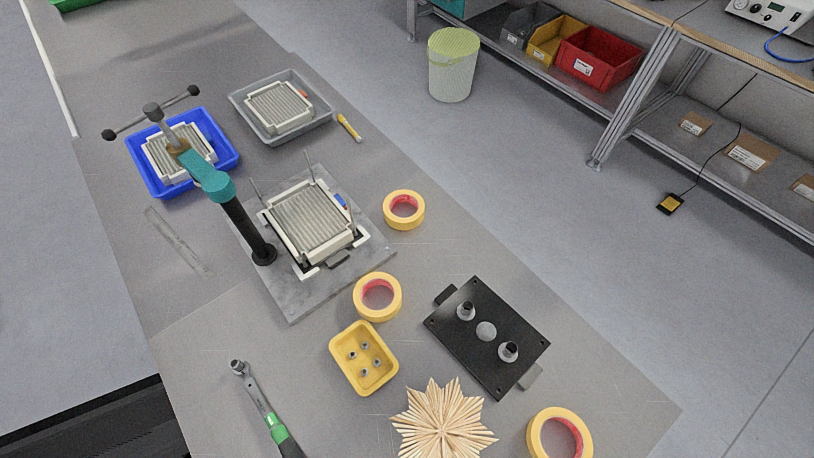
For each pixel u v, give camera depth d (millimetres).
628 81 2374
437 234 970
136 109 1328
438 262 924
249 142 1169
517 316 828
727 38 1446
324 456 701
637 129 2138
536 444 675
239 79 1350
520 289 881
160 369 793
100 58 1508
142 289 896
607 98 2286
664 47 1637
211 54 1511
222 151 1146
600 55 2469
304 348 812
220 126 1212
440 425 703
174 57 1504
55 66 1482
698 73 2220
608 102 2265
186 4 1741
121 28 1633
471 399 730
